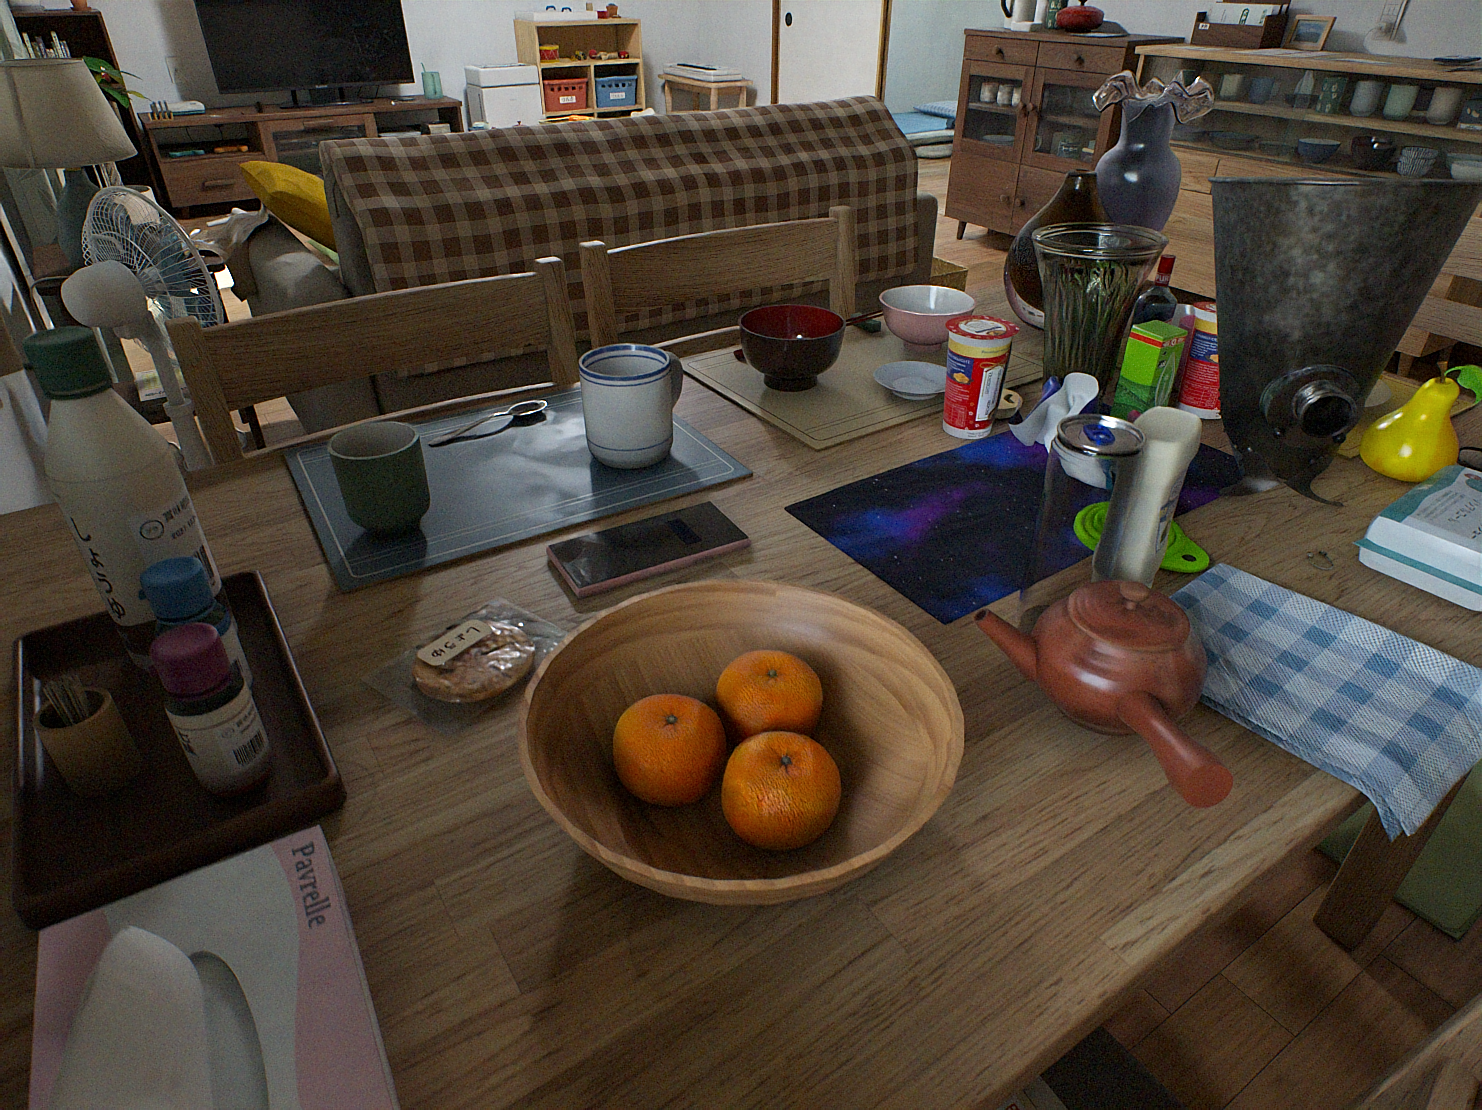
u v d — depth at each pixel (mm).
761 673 543
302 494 824
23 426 1648
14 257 2356
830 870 414
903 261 2573
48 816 511
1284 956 1244
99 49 4531
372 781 542
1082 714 554
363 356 1044
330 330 1010
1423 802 540
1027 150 3892
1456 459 838
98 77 3916
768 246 1321
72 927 408
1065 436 578
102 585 574
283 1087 350
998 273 3960
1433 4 2893
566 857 497
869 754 538
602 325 1209
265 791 527
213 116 4574
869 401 1003
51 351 505
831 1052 409
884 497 828
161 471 558
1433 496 732
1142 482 615
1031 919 466
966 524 791
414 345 1072
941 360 1107
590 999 429
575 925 462
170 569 536
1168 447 599
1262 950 1252
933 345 1124
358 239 1835
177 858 479
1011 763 557
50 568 730
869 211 2462
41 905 449
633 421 833
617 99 5795
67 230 1993
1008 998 431
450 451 897
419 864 493
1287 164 3012
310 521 792
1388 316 720
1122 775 549
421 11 5238
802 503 821
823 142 2387
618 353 879
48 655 629
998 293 1344
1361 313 716
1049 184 3852
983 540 769
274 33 4692
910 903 474
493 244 1950
